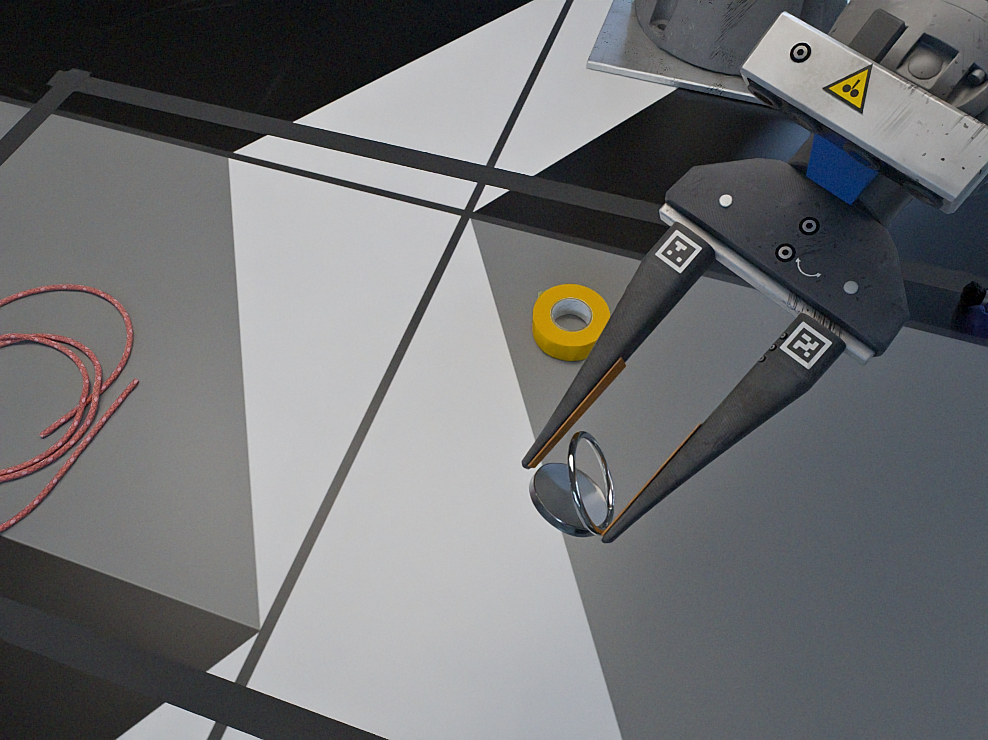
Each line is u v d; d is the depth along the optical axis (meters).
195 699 0.519
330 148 0.802
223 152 0.800
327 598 0.554
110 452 0.617
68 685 0.524
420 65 0.874
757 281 0.341
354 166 0.788
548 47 0.890
